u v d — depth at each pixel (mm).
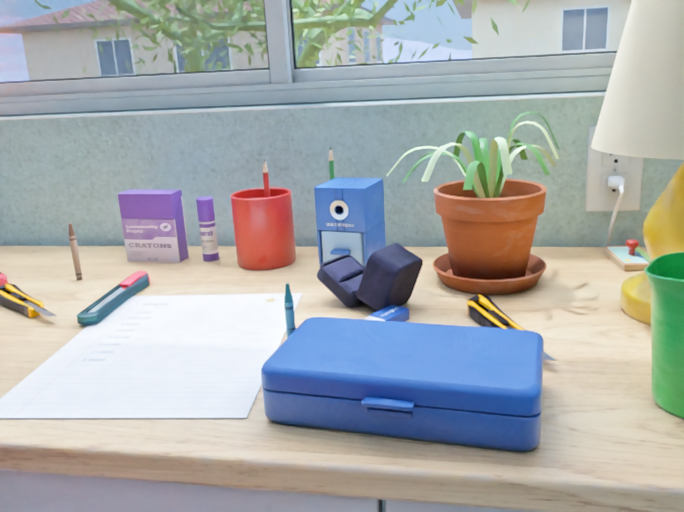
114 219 1038
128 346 641
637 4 579
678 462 419
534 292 732
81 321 697
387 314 658
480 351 485
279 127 947
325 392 466
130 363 603
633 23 581
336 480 437
